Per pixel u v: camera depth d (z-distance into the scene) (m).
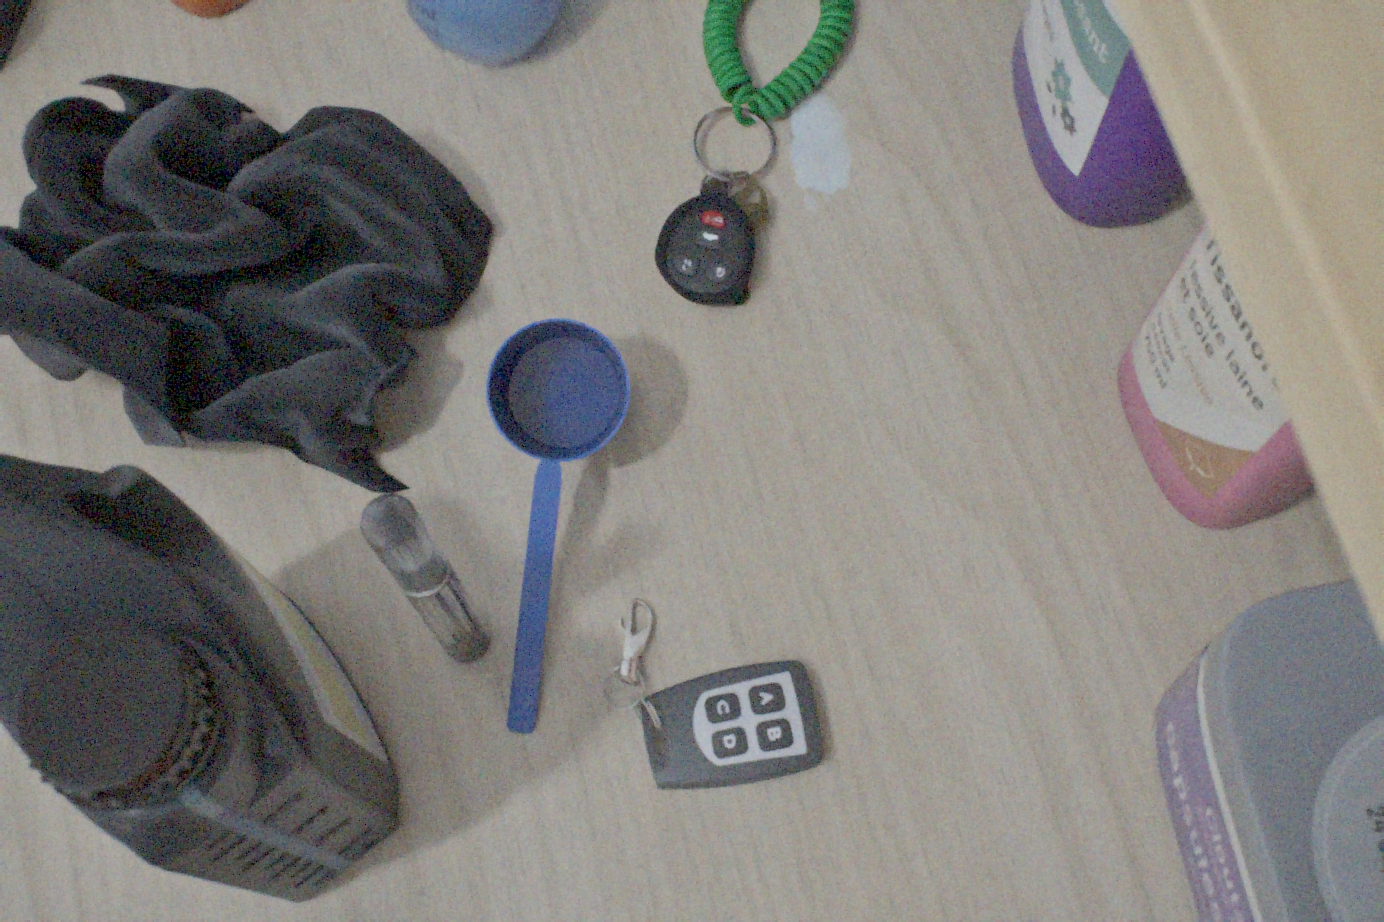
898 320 0.619
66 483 0.417
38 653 0.388
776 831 0.552
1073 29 0.562
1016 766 0.559
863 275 0.626
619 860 0.549
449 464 0.601
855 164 0.644
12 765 0.564
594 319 0.621
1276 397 0.480
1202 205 0.209
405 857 0.551
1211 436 0.531
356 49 0.666
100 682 0.364
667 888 0.546
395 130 0.608
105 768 0.357
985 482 0.595
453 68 0.662
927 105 0.653
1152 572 0.582
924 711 0.566
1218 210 0.204
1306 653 0.470
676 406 0.608
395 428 0.606
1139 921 0.540
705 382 0.611
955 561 0.585
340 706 0.505
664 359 0.615
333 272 0.624
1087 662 0.571
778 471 0.598
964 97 0.654
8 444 0.606
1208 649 0.486
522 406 0.601
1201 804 0.499
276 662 0.429
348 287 0.573
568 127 0.651
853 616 0.578
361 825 0.512
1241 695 0.466
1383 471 0.179
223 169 0.630
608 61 0.662
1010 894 0.544
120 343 0.555
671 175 0.643
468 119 0.653
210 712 0.374
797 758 0.548
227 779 0.390
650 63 0.662
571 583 0.584
